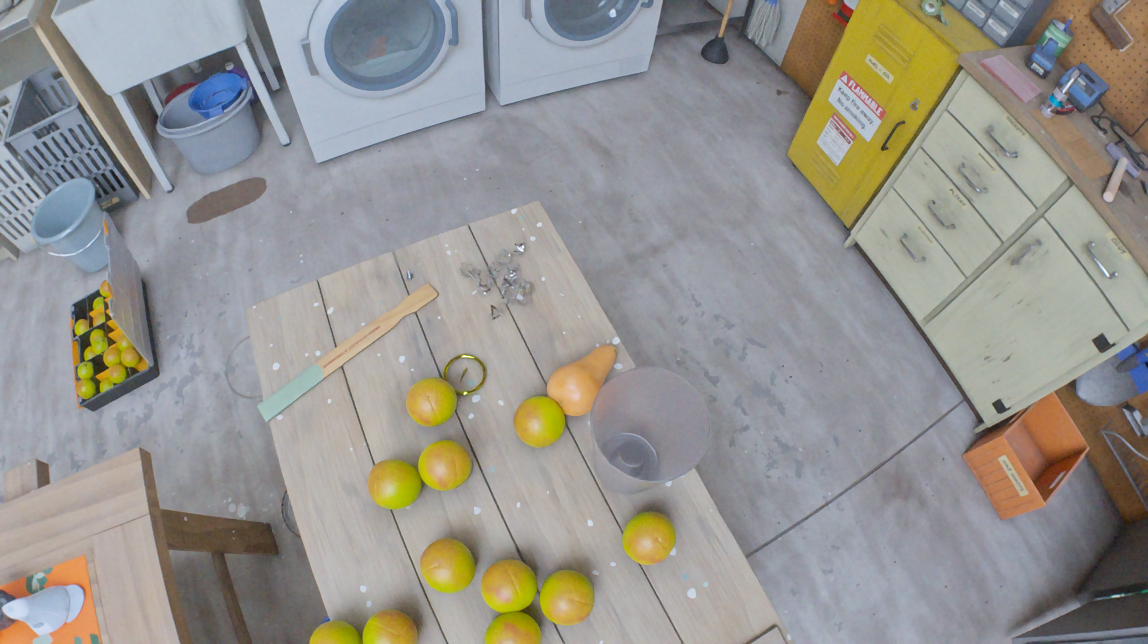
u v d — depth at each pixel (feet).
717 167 6.915
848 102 5.653
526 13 5.841
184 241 5.680
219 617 3.860
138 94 6.143
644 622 2.007
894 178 5.306
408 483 2.022
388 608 1.938
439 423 2.215
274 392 2.317
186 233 5.737
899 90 4.962
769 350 5.676
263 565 4.154
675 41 8.285
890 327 5.971
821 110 6.079
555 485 2.256
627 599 2.049
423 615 1.942
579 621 1.860
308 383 2.343
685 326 5.726
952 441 5.320
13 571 1.854
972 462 5.112
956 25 4.454
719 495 4.888
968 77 3.990
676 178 6.742
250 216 5.929
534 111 7.123
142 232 5.688
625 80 7.628
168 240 5.666
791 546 4.689
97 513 2.086
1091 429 5.200
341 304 2.569
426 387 2.184
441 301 2.628
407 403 2.197
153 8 4.093
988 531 4.828
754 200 6.697
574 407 2.267
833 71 5.657
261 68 7.168
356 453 2.231
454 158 6.590
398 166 6.461
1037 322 4.174
